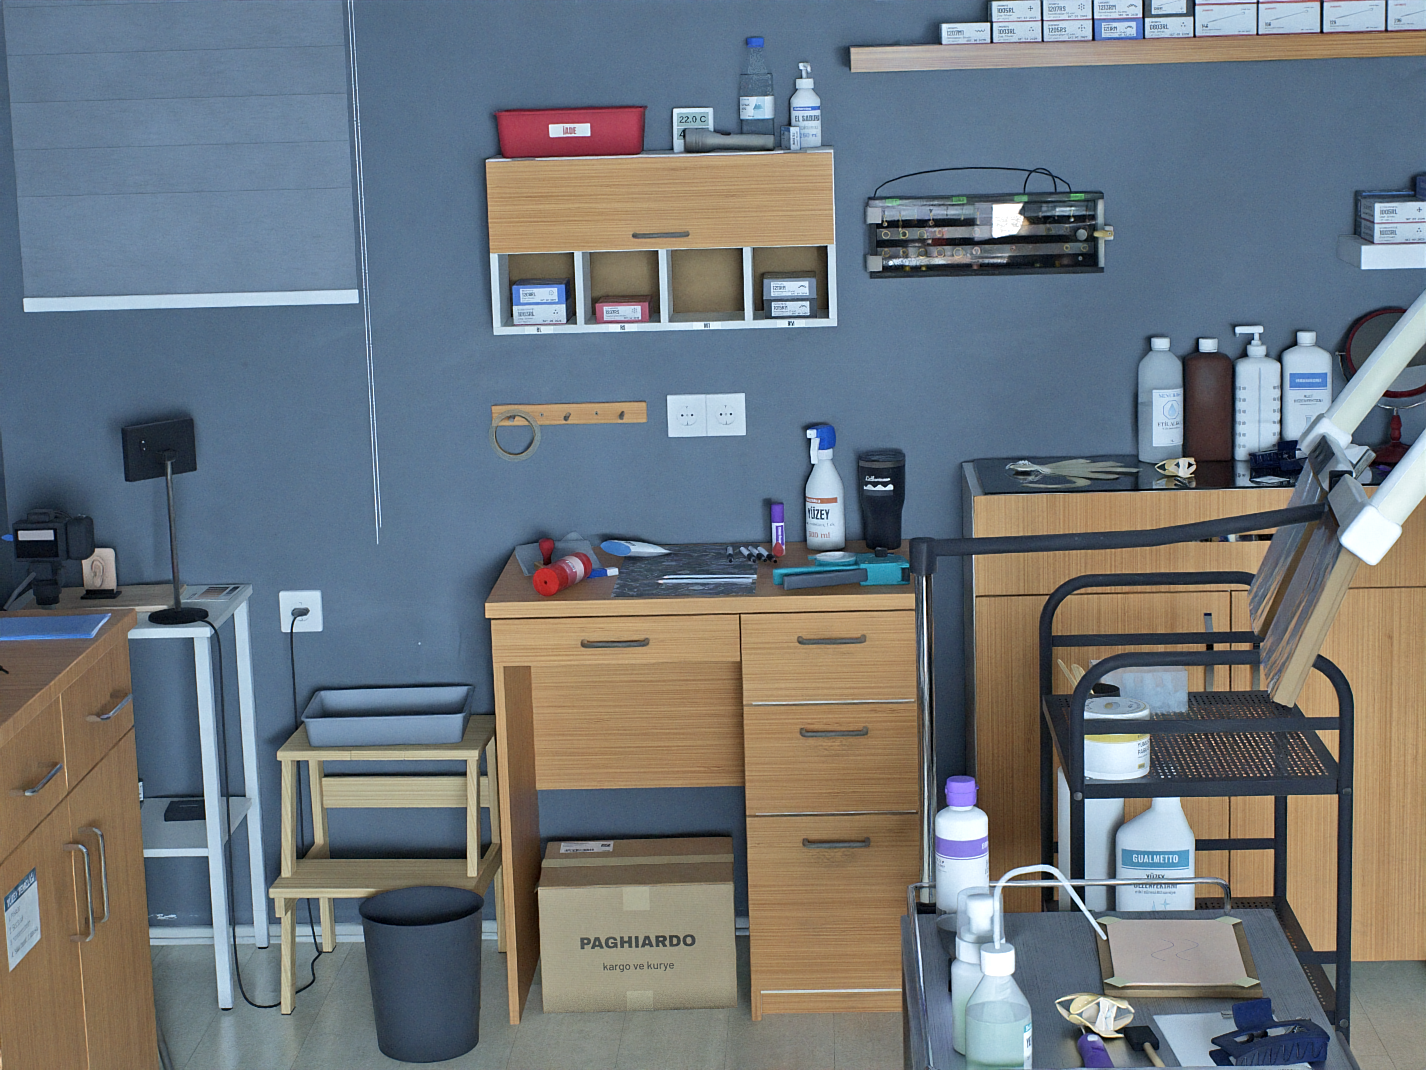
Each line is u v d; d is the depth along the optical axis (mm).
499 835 5310
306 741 5152
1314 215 5147
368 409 5280
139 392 5289
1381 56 4858
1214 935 2811
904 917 2929
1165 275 5178
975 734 4973
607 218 5007
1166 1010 2637
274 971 5309
